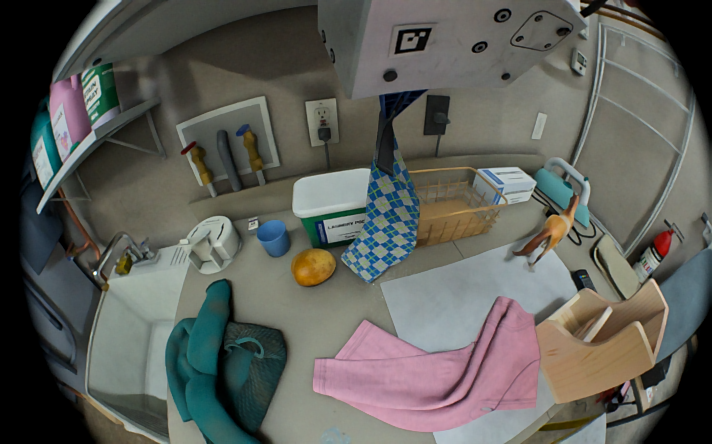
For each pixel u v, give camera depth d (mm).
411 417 201
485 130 565
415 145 553
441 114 477
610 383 82
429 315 325
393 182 226
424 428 190
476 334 291
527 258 398
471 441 163
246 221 507
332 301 350
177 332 247
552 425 275
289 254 427
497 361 230
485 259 405
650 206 325
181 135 339
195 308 315
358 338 296
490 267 389
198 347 214
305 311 334
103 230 362
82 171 206
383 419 205
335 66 82
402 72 74
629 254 463
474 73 83
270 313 327
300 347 286
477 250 426
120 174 310
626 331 87
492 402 201
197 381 178
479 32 51
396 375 250
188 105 311
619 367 79
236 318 313
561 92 492
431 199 562
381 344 287
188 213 486
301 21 279
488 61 72
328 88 399
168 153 357
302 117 429
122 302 401
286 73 350
